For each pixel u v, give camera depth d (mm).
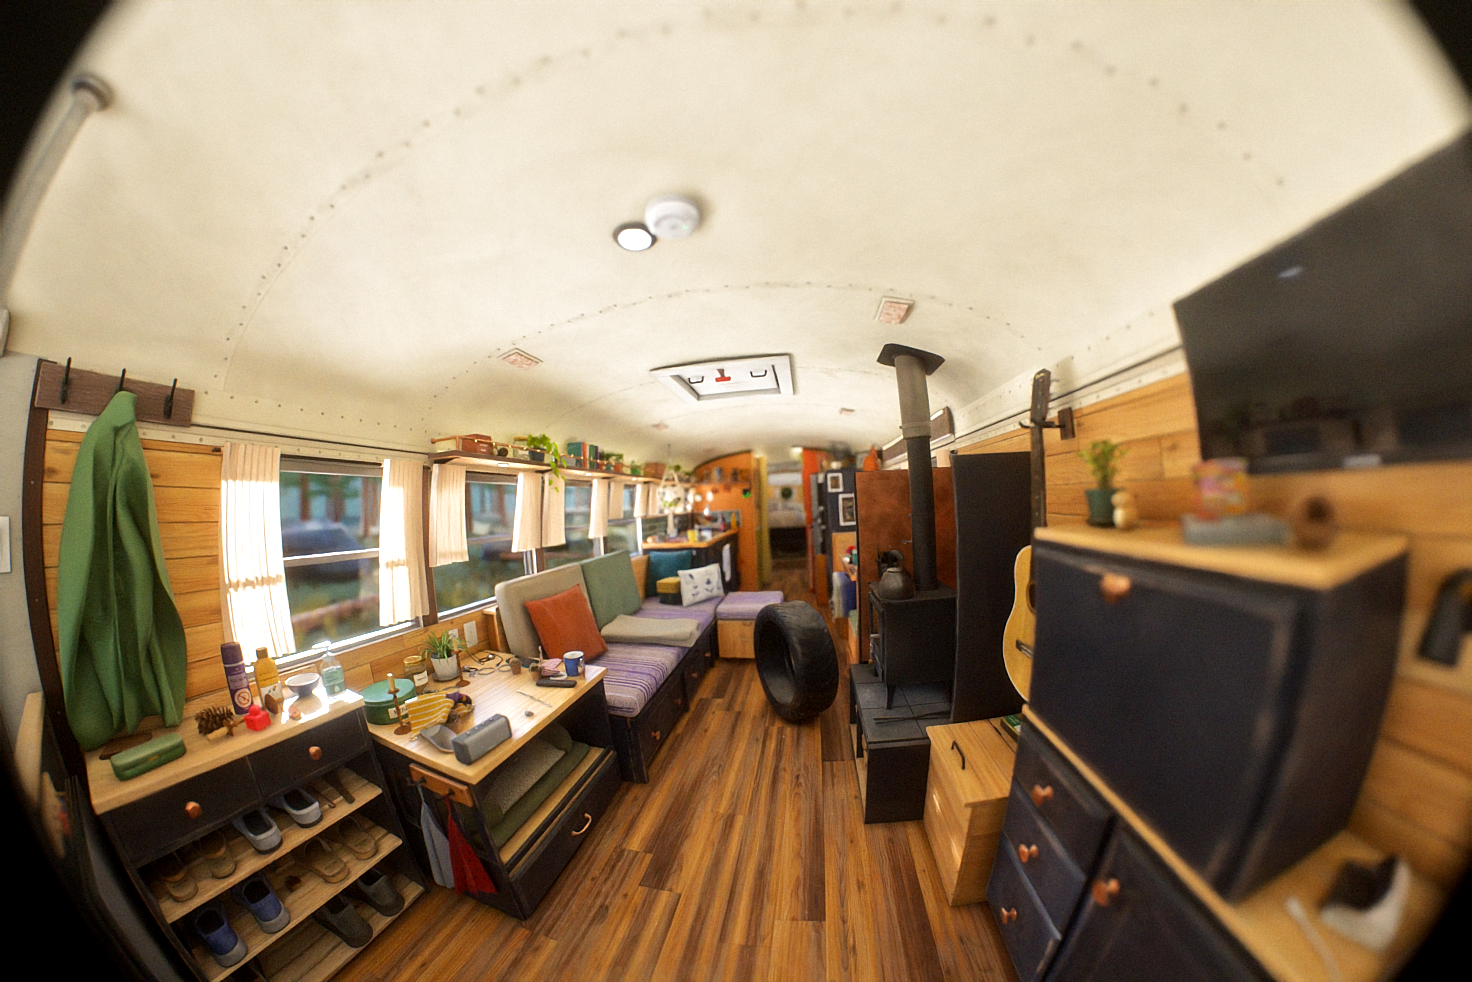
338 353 791
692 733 1821
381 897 500
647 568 3310
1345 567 145
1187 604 312
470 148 466
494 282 876
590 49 351
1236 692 221
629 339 1424
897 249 850
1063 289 738
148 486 294
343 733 600
